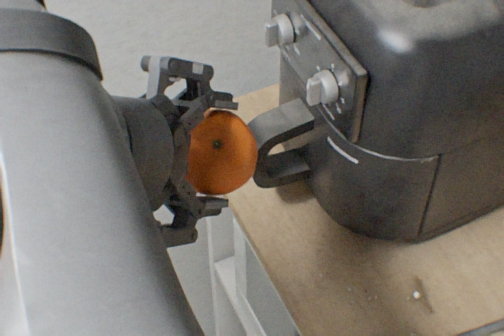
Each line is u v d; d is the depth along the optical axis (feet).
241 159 2.032
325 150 2.648
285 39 2.533
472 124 2.389
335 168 2.638
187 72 1.831
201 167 2.014
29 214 0.944
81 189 0.988
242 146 2.036
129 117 1.583
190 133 1.888
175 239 1.870
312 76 2.516
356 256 2.851
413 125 2.316
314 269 2.817
